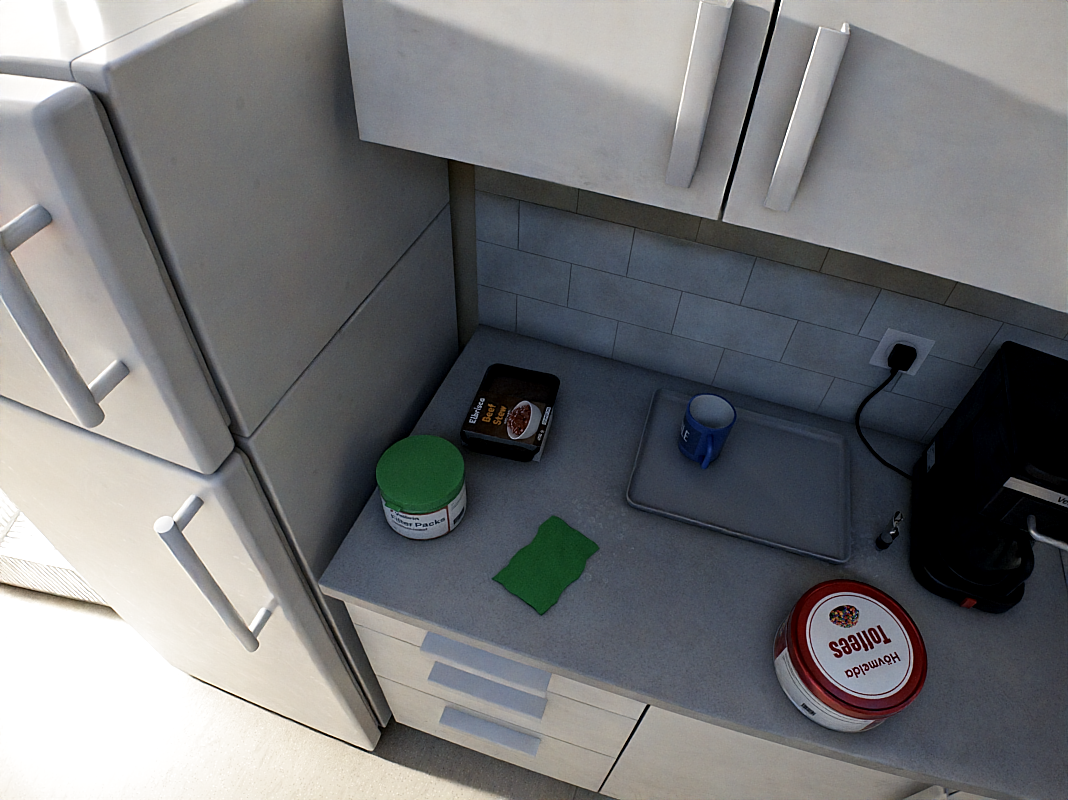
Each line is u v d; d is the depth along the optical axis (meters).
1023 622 0.949
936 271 0.619
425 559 0.946
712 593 0.949
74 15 0.493
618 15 0.543
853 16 0.490
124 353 0.549
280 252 0.686
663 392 1.204
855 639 0.833
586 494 1.048
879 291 1.004
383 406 1.055
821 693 0.783
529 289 1.208
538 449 1.050
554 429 1.136
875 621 0.853
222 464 0.701
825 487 1.097
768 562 0.992
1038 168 0.523
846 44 0.479
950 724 0.836
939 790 0.867
